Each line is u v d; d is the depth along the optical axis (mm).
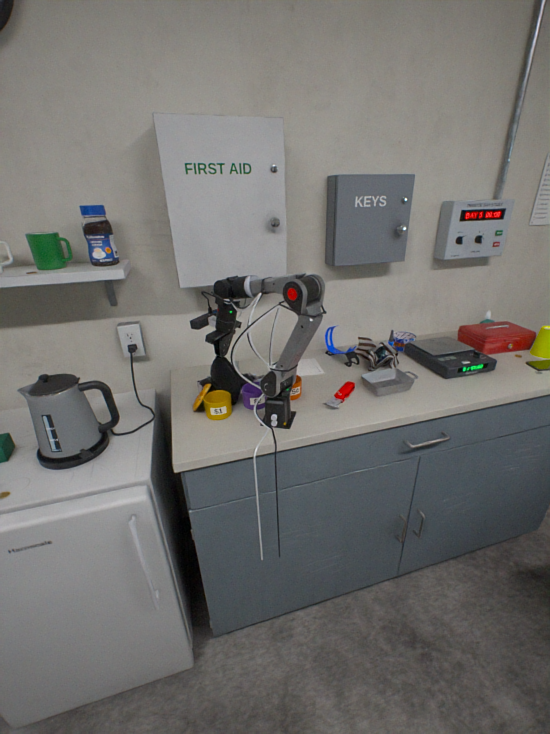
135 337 1236
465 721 1106
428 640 1310
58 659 1002
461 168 1377
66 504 837
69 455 941
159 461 1137
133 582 960
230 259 1123
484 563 1580
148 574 906
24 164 997
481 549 1643
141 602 1002
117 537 879
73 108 977
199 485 946
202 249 1087
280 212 1107
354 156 1244
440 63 1197
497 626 1348
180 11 957
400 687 1187
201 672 1236
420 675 1215
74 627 967
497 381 1231
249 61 1046
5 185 1004
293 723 1111
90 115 993
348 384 1191
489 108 1310
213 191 1028
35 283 954
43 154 1000
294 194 1239
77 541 849
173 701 1166
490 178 1431
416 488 1229
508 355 1428
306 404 1120
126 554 910
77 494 867
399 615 1391
